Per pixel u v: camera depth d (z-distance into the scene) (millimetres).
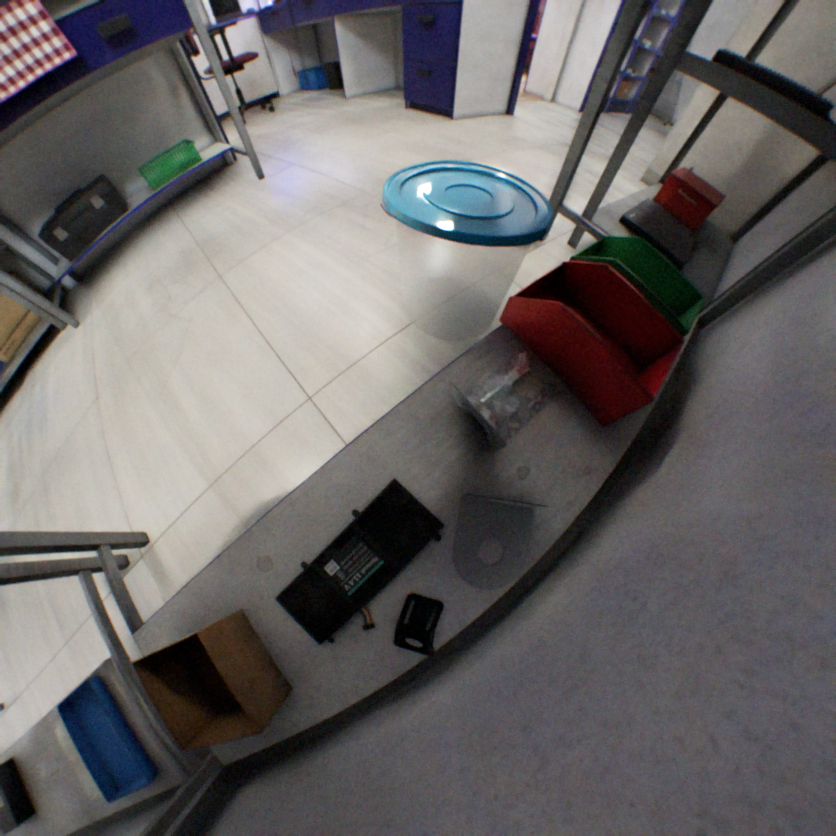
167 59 405
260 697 227
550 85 1165
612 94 1147
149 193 710
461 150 865
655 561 190
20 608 427
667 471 274
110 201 600
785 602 65
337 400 556
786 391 138
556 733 121
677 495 226
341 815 132
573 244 653
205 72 856
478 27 541
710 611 105
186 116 632
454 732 185
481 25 535
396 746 205
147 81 427
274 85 1395
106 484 533
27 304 534
